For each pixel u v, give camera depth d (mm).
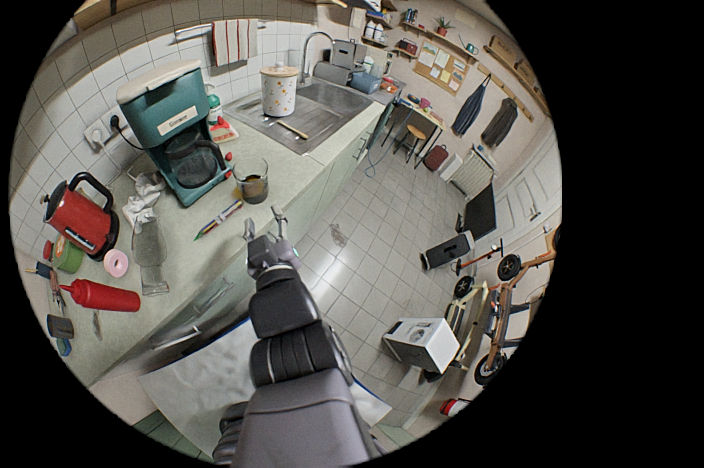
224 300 564
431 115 1371
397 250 1220
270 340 87
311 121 646
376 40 1059
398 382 533
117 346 147
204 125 380
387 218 1404
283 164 489
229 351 288
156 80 162
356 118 692
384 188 1613
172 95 202
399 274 1096
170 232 348
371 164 1804
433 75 1179
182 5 247
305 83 927
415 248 1222
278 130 596
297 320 96
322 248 1239
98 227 253
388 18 971
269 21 495
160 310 240
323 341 71
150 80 158
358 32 1060
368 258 1190
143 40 252
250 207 402
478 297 686
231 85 674
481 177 1257
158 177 401
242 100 738
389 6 830
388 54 1138
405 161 1915
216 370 248
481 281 765
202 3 287
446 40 694
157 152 342
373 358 717
